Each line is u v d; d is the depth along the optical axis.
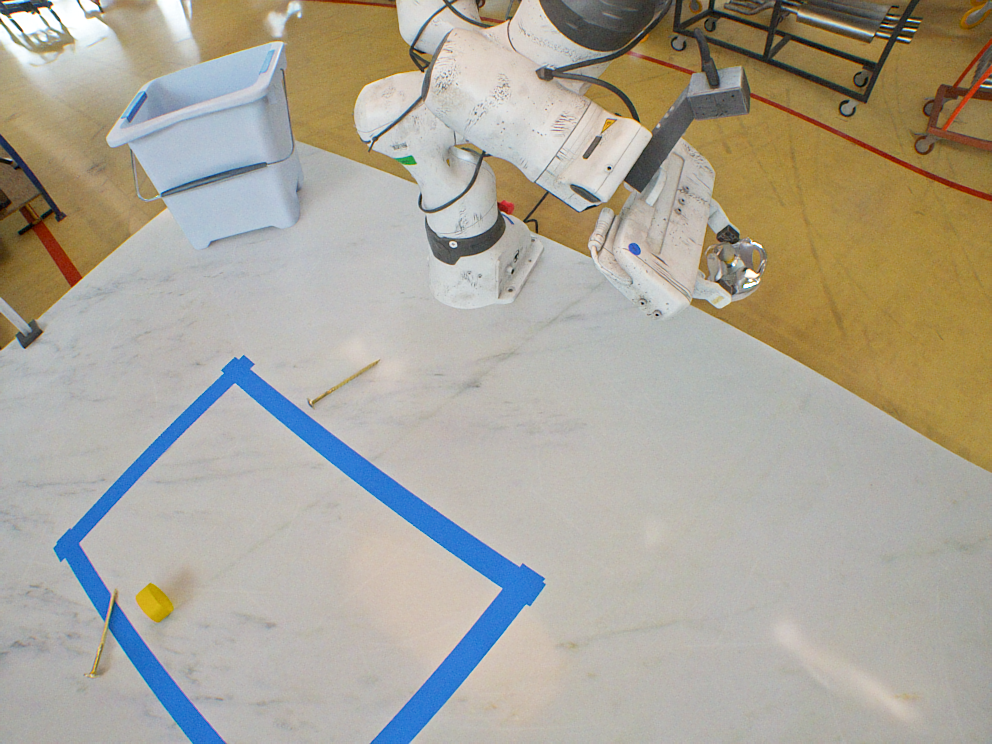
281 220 1.061
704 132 2.798
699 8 4.106
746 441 0.738
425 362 0.855
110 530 0.700
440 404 0.808
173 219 1.152
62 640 0.596
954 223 2.320
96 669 0.573
